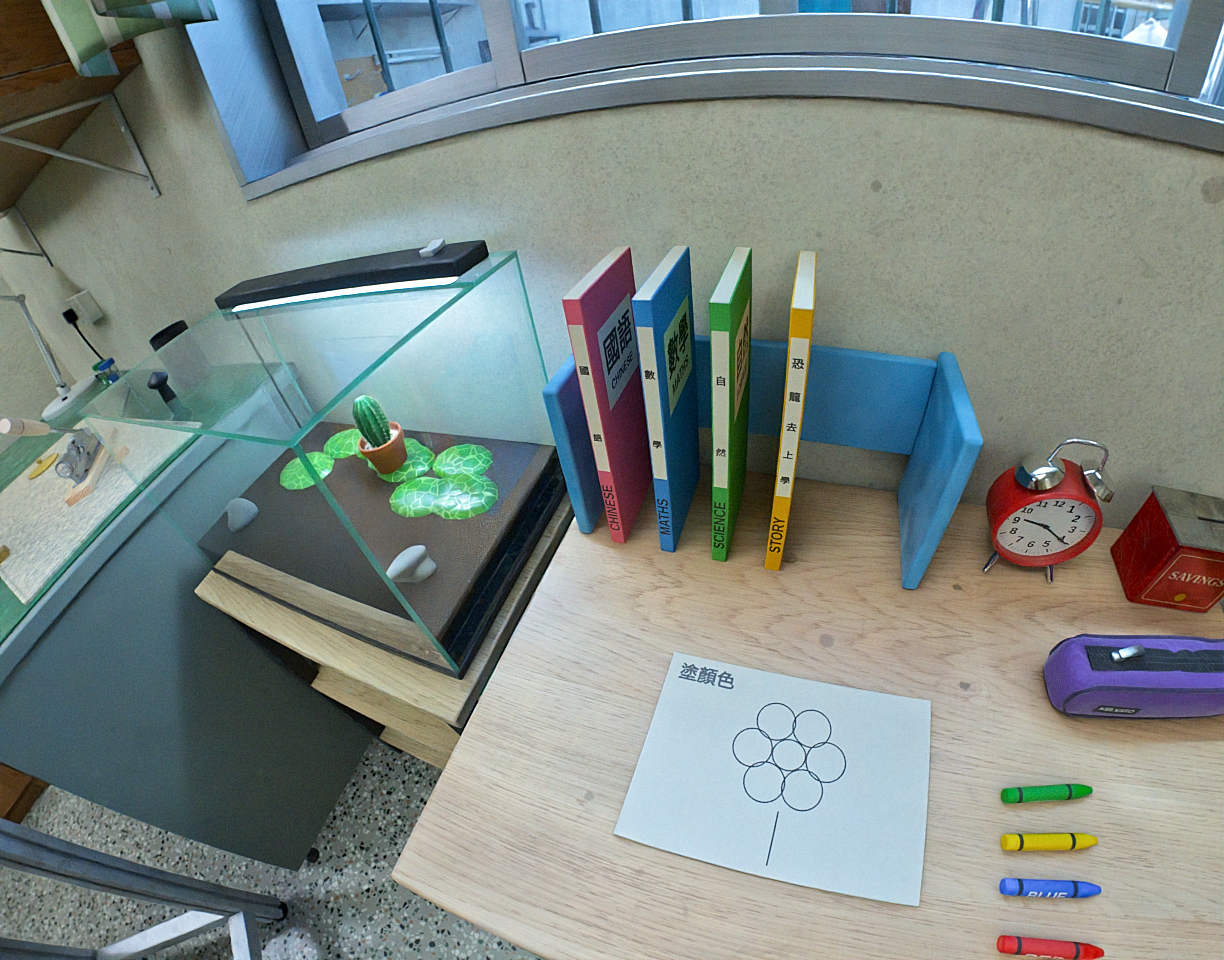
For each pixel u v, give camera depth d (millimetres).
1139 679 258
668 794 323
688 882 281
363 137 461
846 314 392
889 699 343
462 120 366
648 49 344
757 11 3528
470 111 358
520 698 394
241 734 664
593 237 421
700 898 273
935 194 298
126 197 545
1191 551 287
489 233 448
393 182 433
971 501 470
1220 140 178
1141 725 276
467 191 421
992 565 409
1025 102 226
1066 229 271
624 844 304
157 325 764
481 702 395
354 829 856
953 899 239
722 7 3593
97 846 800
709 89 299
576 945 260
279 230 517
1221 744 243
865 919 244
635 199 384
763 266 390
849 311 389
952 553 427
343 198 462
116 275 697
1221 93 2110
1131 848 222
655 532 501
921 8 3016
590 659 412
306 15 454
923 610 393
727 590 441
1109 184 236
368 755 972
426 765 949
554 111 342
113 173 516
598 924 268
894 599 406
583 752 356
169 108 418
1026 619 365
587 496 484
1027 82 251
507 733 373
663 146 345
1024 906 222
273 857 713
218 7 355
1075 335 318
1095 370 327
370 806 890
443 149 396
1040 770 279
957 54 267
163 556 536
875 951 229
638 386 462
